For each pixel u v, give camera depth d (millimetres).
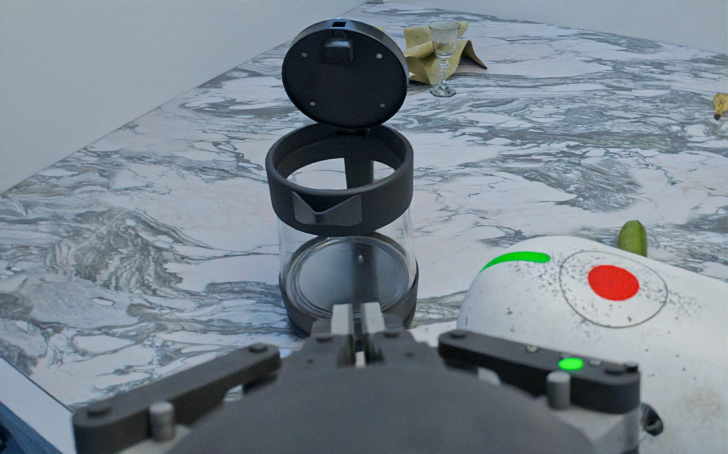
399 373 64
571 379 116
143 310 542
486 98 1004
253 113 956
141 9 902
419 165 801
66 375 461
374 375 64
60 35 772
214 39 1082
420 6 1562
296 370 116
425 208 708
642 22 1305
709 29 1235
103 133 882
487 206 710
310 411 55
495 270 252
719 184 742
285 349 504
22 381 455
